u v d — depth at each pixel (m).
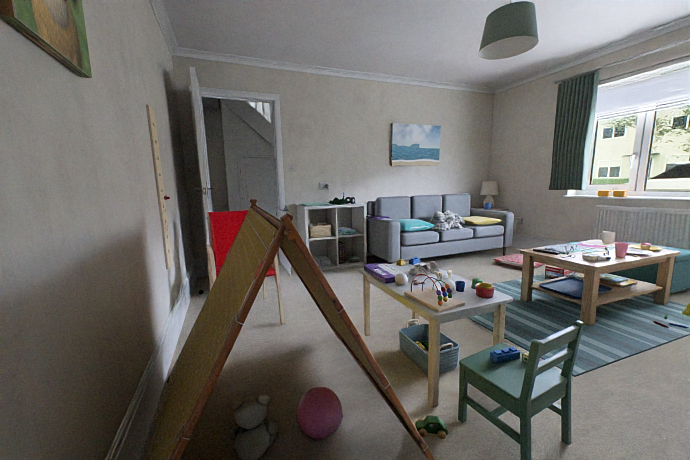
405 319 2.223
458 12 2.477
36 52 0.731
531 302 2.475
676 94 2.864
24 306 0.610
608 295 2.241
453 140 4.458
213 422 1.307
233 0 2.252
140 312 1.327
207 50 3.060
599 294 2.262
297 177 3.661
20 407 0.582
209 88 3.173
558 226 3.881
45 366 0.661
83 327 0.831
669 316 2.203
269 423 1.139
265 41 2.886
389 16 2.503
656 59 2.946
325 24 2.602
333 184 3.847
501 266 3.532
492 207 4.602
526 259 2.452
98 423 0.880
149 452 1.060
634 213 3.106
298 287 2.961
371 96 3.880
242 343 1.941
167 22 2.521
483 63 3.561
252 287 0.747
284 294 2.782
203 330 1.252
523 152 4.246
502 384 1.107
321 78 3.611
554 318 2.188
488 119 4.650
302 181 3.690
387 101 3.974
